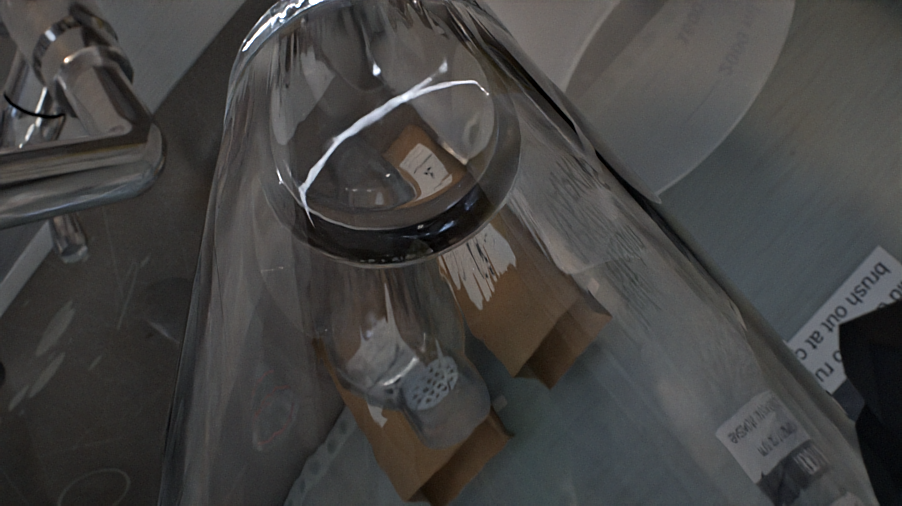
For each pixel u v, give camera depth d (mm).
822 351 561
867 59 596
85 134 414
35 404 572
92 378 588
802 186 596
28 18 312
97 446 634
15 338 528
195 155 524
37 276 510
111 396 610
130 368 604
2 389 547
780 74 625
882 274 555
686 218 631
